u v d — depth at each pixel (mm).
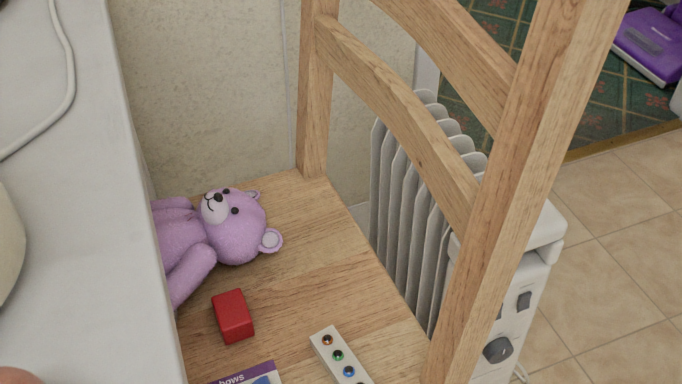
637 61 1811
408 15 535
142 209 414
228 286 727
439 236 856
